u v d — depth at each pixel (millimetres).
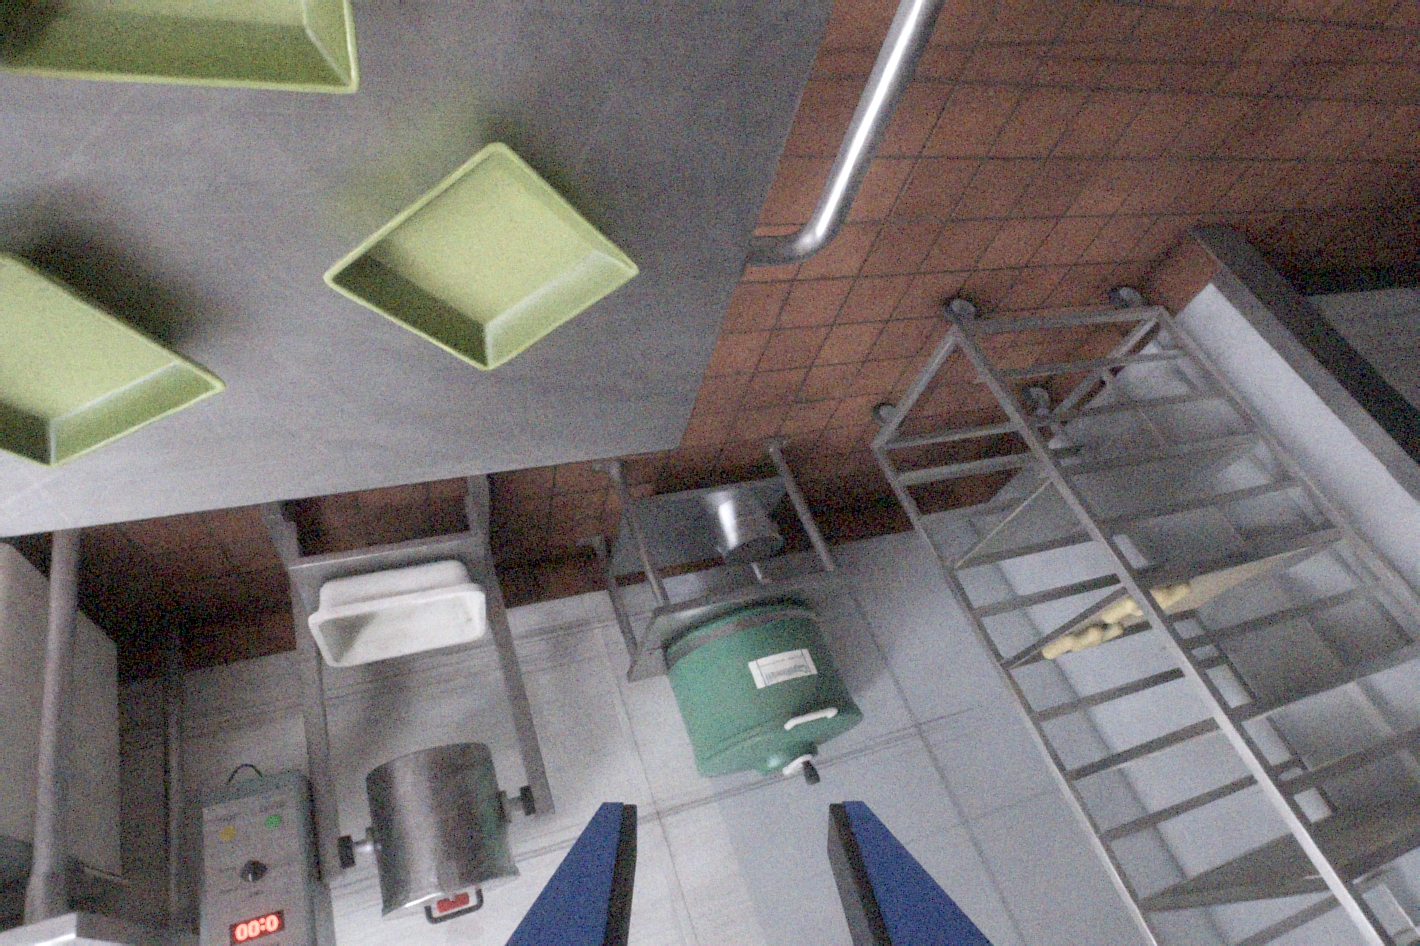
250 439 377
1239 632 1559
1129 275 2169
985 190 1693
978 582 2883
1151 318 2131
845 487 2794
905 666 2618
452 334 340
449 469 449
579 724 2274
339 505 1946
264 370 343
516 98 273
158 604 2073
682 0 262
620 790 2196
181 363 301
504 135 284
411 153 279
